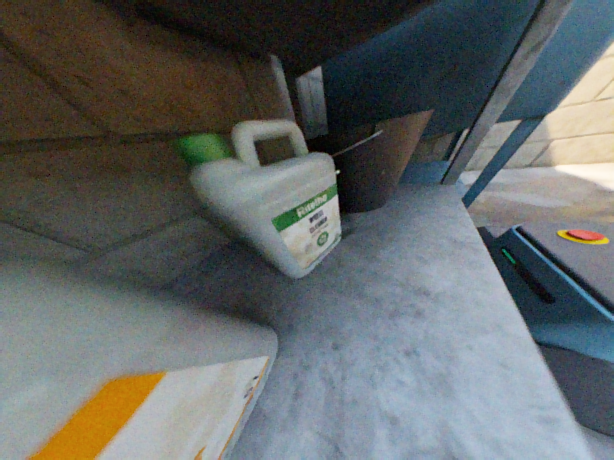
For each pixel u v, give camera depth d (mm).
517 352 129
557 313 209
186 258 374
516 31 283
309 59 347
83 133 214
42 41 178
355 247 290
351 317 181
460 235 263
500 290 174
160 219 312
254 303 225
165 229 323
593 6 243
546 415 102
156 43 249
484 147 983
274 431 118
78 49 197
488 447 96
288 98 518
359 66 407
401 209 383
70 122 204
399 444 103
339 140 253
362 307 188
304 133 529
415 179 851
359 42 313
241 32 231
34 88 180
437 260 227
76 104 206
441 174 838
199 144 105
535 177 837
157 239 316
